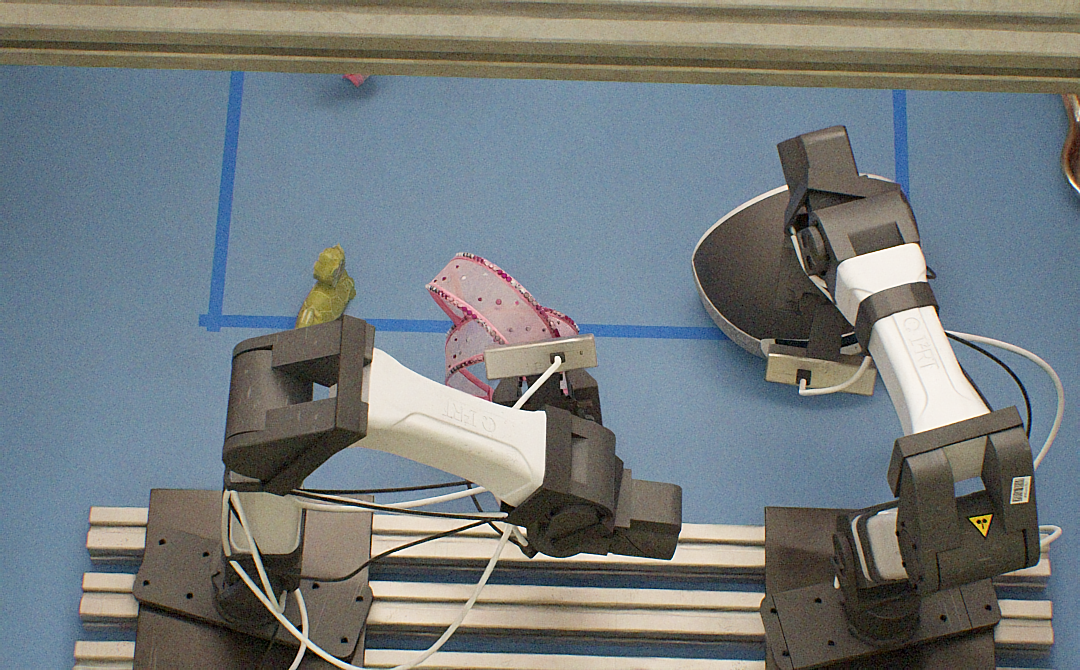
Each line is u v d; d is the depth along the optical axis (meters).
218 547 2.460
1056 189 2.753
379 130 2.778
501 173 2.758
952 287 2.705
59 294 2.697
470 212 2.739
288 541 2.337
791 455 2.628
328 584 2.508
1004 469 2.093
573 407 2.380
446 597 2.521
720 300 2.593
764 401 2.652
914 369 2.138
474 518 2.237
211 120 2.782
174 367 2.664
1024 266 2.716
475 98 2.795
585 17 1.561
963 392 2.125
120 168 2.758
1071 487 2.615
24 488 2.609
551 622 2.511
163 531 2.530
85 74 2.805
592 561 2.537
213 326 2.683
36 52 1.569
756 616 2.522
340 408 2.101
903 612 2.437
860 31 1.547
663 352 2.674
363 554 2.532
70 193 2.745
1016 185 2.755
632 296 2.699
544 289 2.702
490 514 2.243
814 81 1.572
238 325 2.683
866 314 2.172
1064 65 1.550
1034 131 2.782
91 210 2.737
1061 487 2.615
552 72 1.572
